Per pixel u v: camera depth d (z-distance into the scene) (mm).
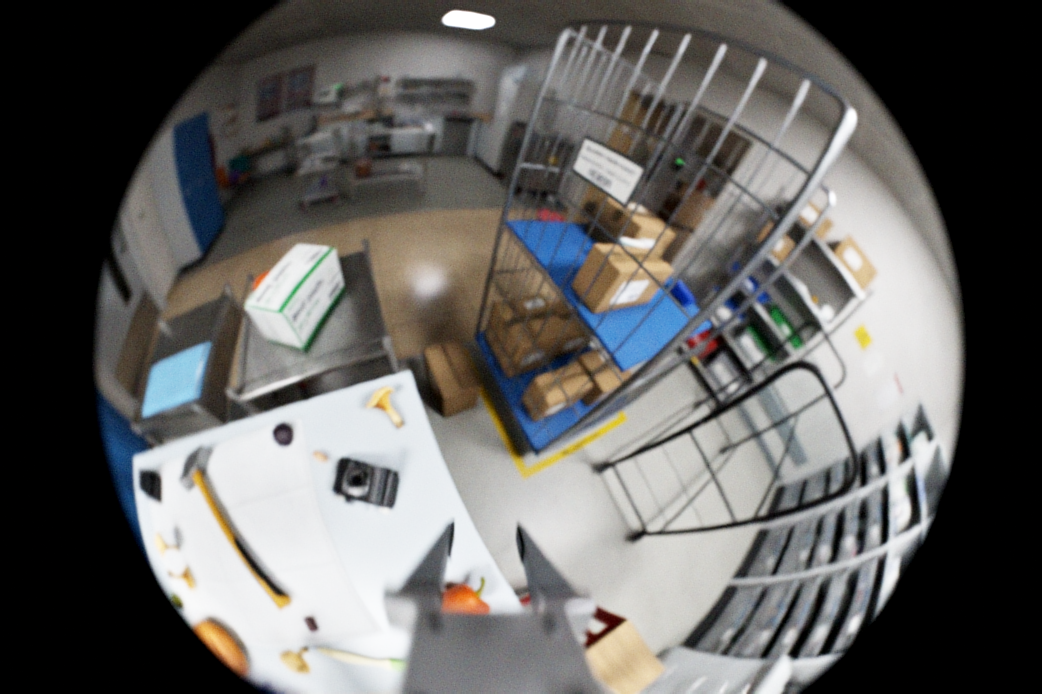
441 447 1260
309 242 1807
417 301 1768
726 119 553
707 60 912
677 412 1866
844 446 1060
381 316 564
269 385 408
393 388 517
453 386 1195
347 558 295
